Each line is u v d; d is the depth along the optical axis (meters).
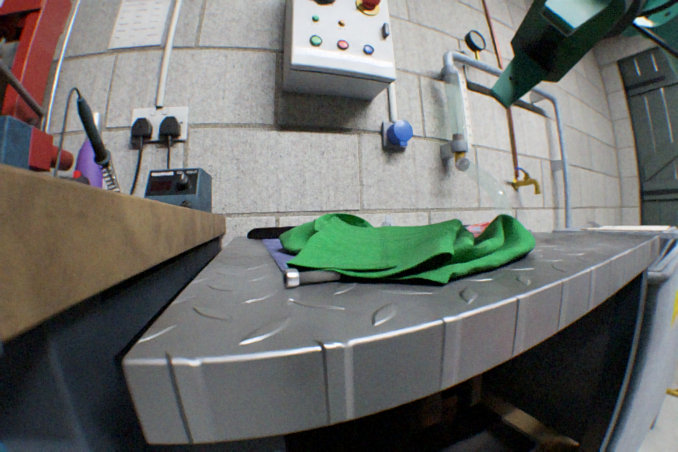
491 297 0.100
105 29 0.489
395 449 0.301
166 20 0.548
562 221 1.079
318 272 0.142
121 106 0.523
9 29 0.273
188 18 0.568
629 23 0.122
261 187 0.643
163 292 0.185
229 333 0.077
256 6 0.627
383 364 0.076
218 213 0.610
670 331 0.320
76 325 0.067
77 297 0.061
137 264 0.112
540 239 0.291
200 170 0.438
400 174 0.768
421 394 0.081
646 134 1.195
